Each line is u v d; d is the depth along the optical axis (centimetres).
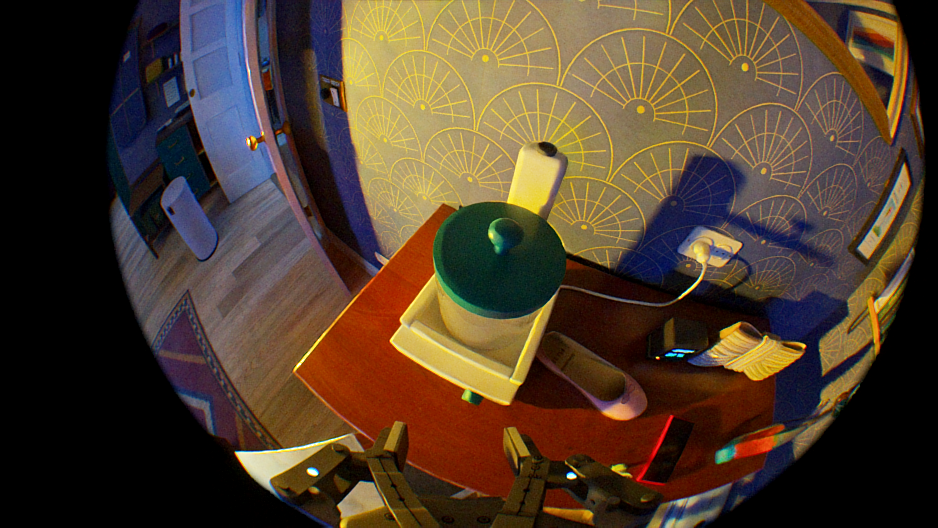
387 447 5.4
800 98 21.7
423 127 54.1
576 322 41.1
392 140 60.5
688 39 27.7
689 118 32.9
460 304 21.2
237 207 122.4
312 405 53.5
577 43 34.5
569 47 35.3
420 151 58.2
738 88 27.2
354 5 44.9
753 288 40.0
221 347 41.9
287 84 74.1
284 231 128.3
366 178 75.3
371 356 28.4
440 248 24.1
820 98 19.2
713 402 23.6
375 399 22.6
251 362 50.6
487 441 21.2
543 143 30.2
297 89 71.6
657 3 27.1
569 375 31.5
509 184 52.5
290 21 56.7
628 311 43.7
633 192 42.6
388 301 37.4
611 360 34.8
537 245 26.8
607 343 37.7
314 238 82.3
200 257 70.1
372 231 94.7
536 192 31.3
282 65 70.3
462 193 59.4
